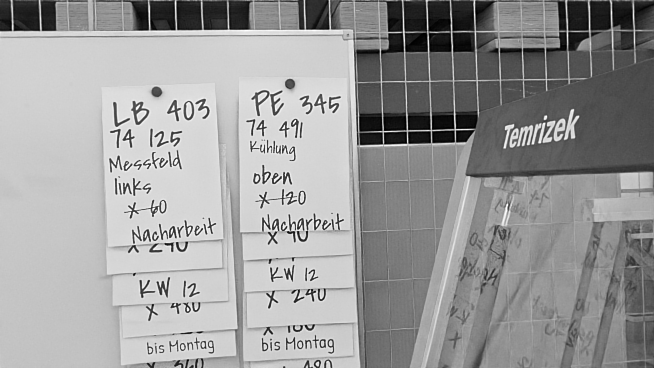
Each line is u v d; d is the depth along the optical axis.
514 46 1.364
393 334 1.361
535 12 1.370
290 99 1.250
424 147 1.370
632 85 0.529
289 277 1.237
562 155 0.617
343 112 1.259
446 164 1.376
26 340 1.193
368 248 1.354
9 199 1.189
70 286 1.203
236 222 1.242
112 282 1.212
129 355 1.196
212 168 1.222
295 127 1.246
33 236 1.195
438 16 1.470
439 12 1.435
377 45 1.326
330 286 1.245
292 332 1.239
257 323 1.226
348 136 1.270
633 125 0.514
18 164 1.191
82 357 1.205
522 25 1.366
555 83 1.401
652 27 1.427
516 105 0.757
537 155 0.670
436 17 1.478
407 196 1.365
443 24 1.687
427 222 1.371
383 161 1.358
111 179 1.198
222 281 1.220
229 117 1.240
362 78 1.347
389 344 1.360
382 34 1.328
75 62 1.204
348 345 1.250
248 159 1.231
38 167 1.196
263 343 1.230
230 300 1.221
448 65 1.370
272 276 1.233
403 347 1.364
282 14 1.302
